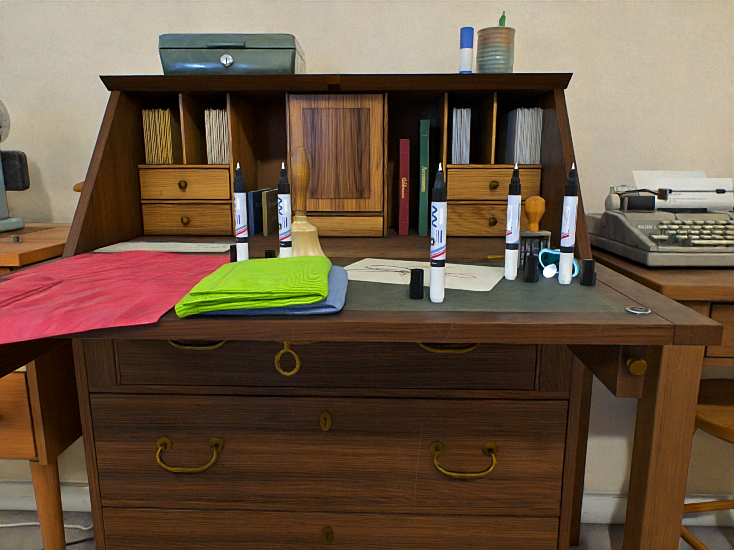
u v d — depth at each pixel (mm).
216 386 872
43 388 901
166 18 1195
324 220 1044
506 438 869
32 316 506
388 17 1178
